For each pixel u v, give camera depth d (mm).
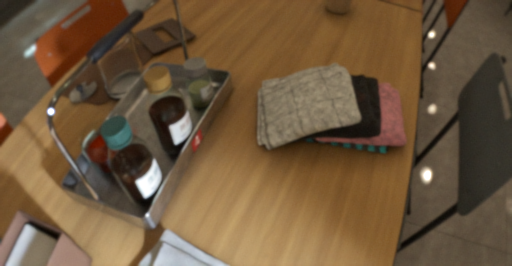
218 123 502
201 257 362
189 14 740
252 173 445
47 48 670
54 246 315
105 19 827
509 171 401
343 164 451
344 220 400
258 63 594
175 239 377
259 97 519
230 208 414
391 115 469
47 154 479
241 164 454
